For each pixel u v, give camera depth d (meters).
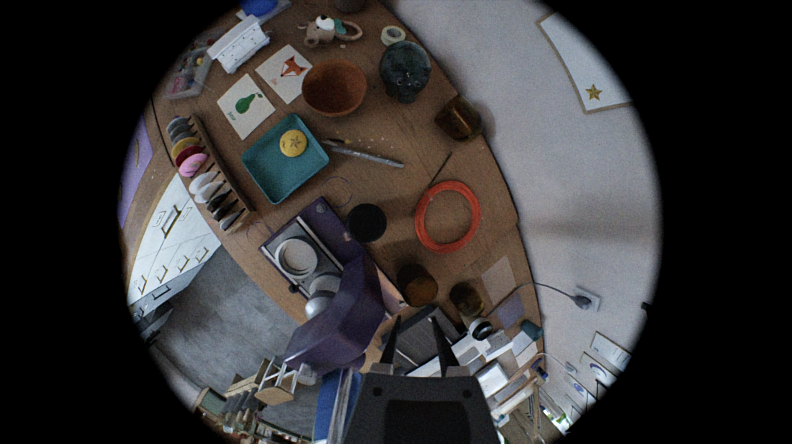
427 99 0.326
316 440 0.749
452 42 0.246
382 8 0.253
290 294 0.357
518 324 0.578
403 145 0.339
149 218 0.248
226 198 0.268
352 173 0.332
